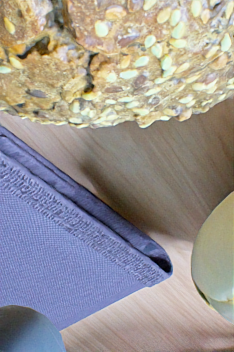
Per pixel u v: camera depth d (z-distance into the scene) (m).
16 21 0.138
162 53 0.144
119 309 0.290
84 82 0.153
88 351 0.316
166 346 0.315
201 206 0.241
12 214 0.217
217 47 0.146
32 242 0.227
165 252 0.257
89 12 0.131
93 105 0.160
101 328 0.301
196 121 0.211
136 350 0.317
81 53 0.145
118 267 0.243
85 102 0.158
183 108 0.168
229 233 0.185
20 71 0.154
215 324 0.301
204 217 0.246
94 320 0.296
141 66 0.147
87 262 0.238
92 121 0.169
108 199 0.237
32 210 0.218
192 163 0.225
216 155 0.222
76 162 0.223
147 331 0.304
